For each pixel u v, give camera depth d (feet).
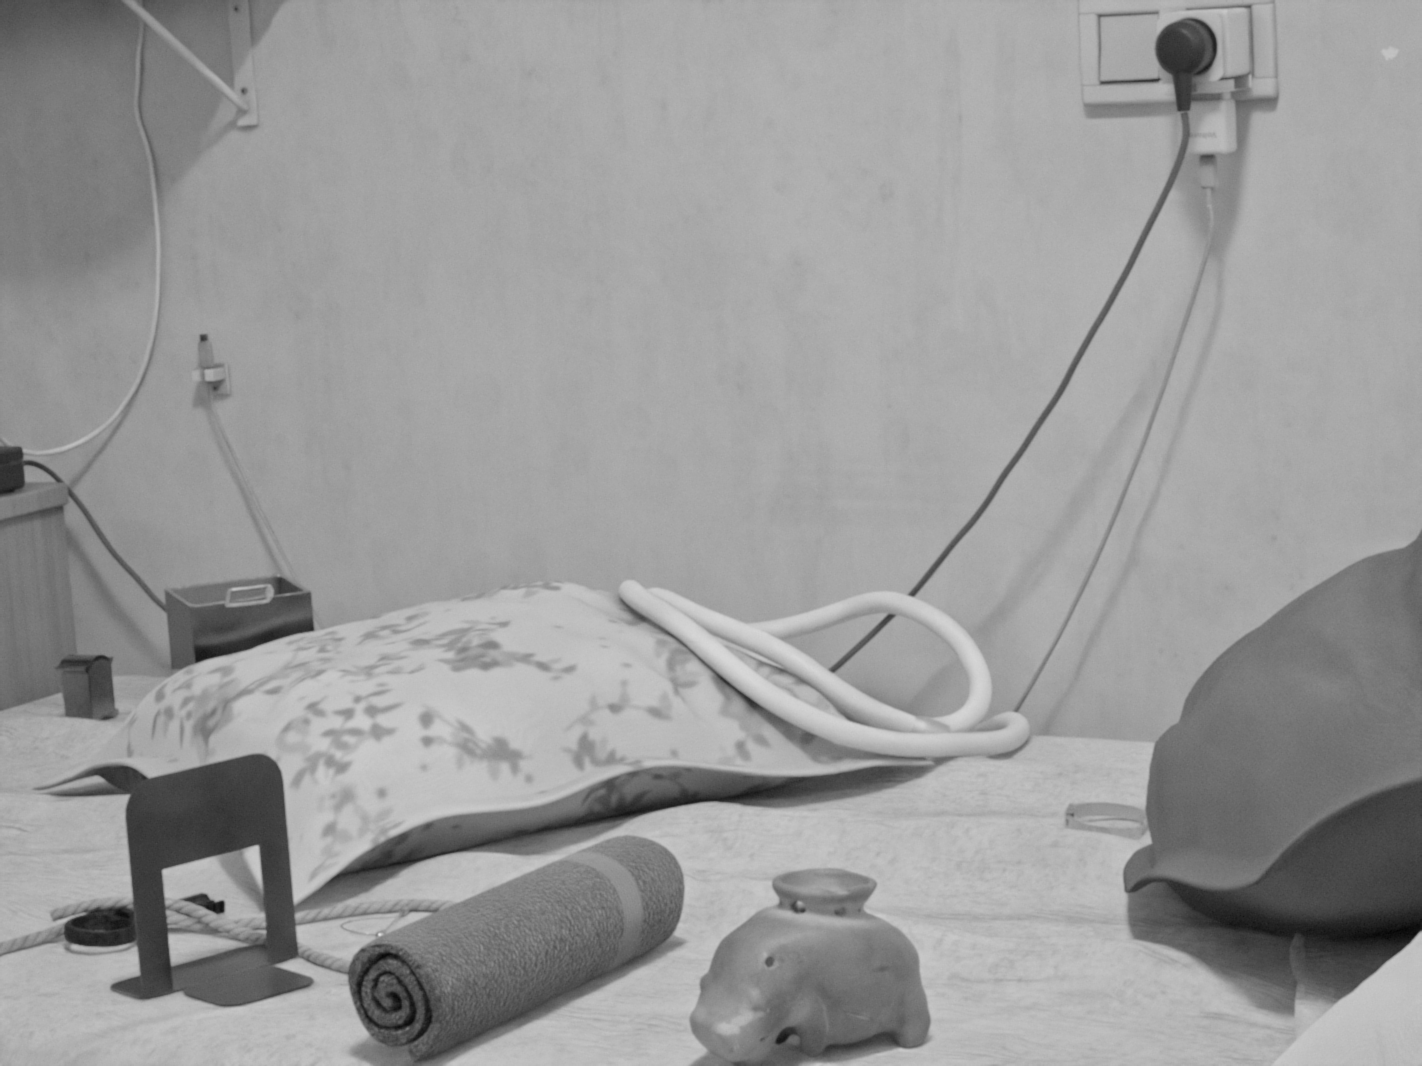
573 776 7.427
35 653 9.939
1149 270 8.260
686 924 6.691
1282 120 8.020
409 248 9.384
